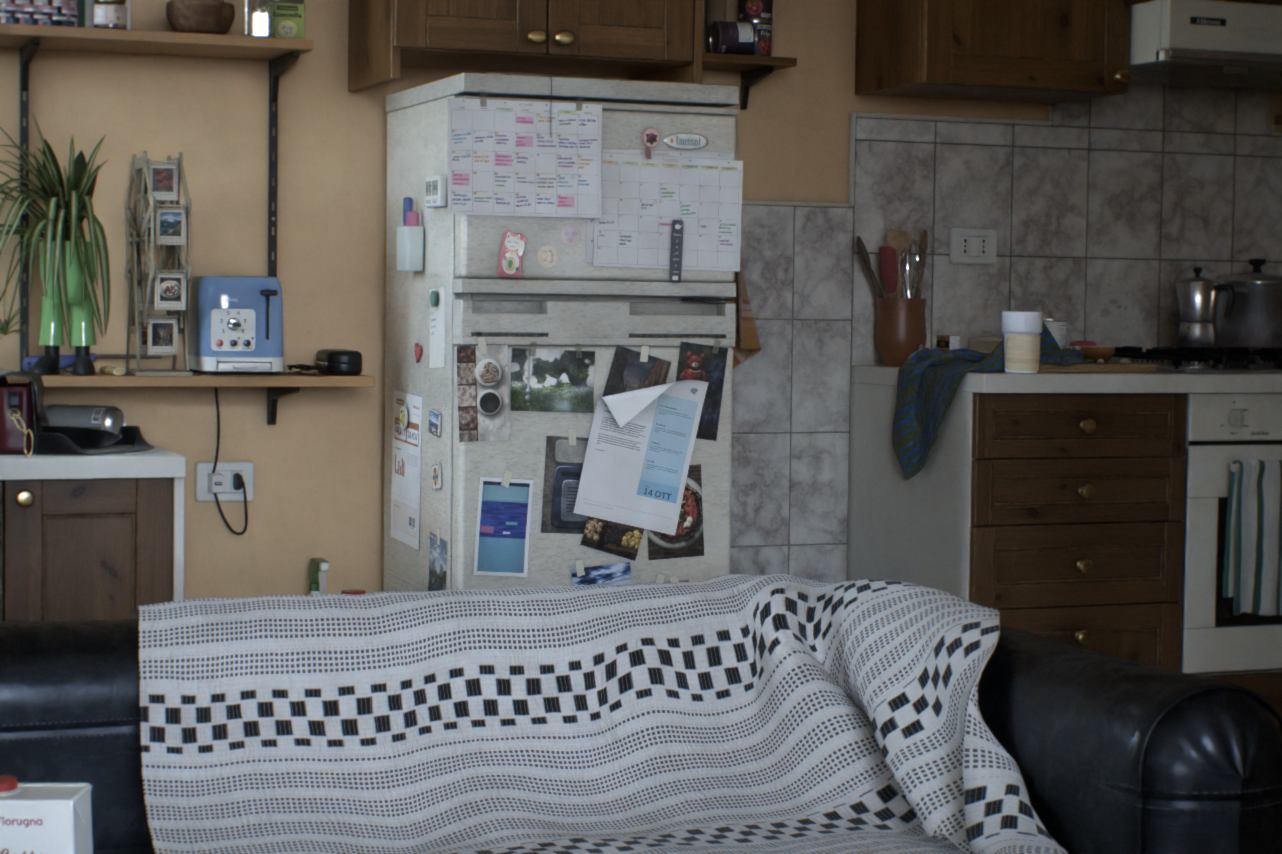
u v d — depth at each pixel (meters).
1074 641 4.875
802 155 5.222
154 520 4.134
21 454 4.095
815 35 5.218
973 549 4.774
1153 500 4.923
